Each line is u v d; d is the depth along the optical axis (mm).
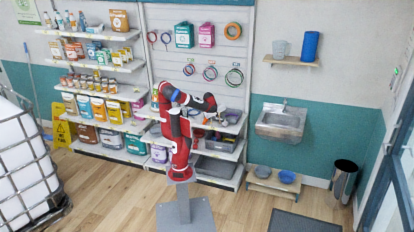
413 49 1892
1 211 2363
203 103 2223
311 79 2539
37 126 2495
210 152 2872
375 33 2196
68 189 3178
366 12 2151
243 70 2691
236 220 2739
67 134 3715
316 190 3040
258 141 3073
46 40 3467
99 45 3079
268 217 2758
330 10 2226
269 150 3079
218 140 3041
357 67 2358
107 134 3470
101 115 3253
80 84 3222
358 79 2400
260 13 2420
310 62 2342
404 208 1588
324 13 2251
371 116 2513
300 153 2958
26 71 3881
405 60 2054
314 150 2881
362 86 2417
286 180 2948
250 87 2757
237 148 2914
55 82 3782
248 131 3056
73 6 3036
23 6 3322
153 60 3005
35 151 2436
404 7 2057
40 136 2547
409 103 1810
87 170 3441
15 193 2391
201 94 2997
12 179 2346
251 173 3059
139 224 2739
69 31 2883
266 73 2661
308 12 2287
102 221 2786
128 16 2854
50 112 4140
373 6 2118
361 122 2570
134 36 2816
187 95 2137
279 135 2525
